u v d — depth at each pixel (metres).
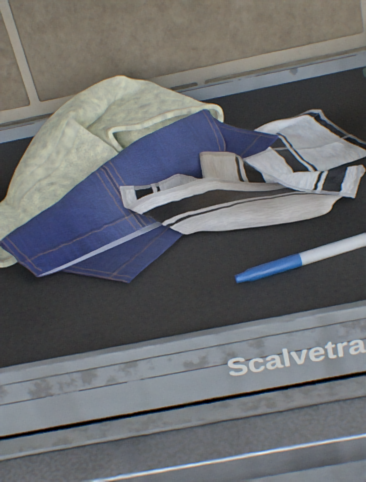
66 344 0.586
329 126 0.802
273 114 0.860
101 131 0.781
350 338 0.554
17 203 0.767
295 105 0.868
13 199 0.776
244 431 0.552
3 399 0.573
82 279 0.658
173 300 0.605
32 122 0.948
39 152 0.790
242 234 0.665
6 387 0.568
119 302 0.618
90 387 0.570
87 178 0.733
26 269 0.691
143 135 0.783
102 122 0.824
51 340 0.594
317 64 0.920
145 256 0.662
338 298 0.565
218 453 0.540
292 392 0.569
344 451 0.535
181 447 0.552
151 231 0.696
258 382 0.571
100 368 0.562
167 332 0.573
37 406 0.577
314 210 0.656
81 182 0.732
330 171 0.704
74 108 0.795
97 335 0.587
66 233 0.694
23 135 0.955
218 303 0.590
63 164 0.779
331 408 0.553
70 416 0.583
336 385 0.565
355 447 0.533
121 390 0.572
